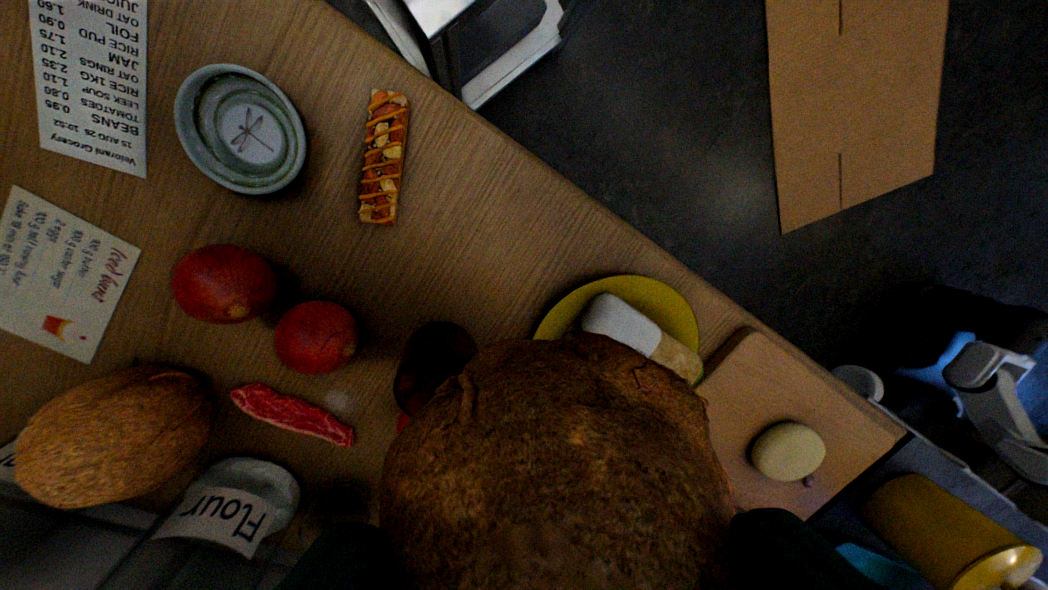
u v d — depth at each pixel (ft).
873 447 1.599
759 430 1.475
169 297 1.062
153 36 0.840
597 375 0.327
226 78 0.843
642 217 4.229
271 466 1.277
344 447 1.299
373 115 0.917
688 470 0.274
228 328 1.117
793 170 4.213
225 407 1.216
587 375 0.325
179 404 0.991
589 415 0.280
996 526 1.524
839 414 1.495
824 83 3.892
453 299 1.169
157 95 0.881
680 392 0.337
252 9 0.843
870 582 0.173
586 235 1.142
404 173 1.012
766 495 1.635
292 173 0.911
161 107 0.891
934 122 4.197
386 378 1.248
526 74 3.547
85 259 0.994
